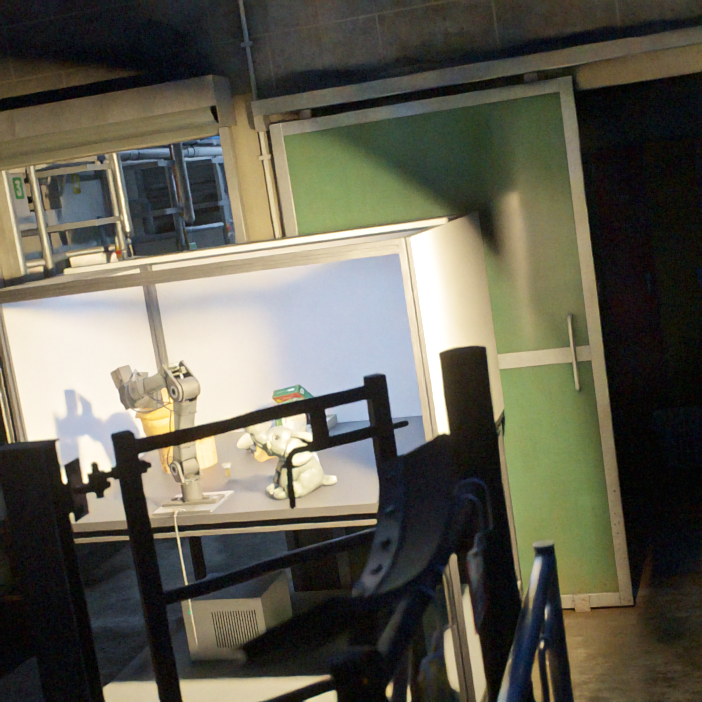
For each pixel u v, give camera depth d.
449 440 1.631
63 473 3.946
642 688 3.955
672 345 7.119
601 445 4.559
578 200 4.403
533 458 4.631
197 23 4.682
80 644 2.352
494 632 2.144
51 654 2.309
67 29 4.814
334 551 2.557
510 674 1.746
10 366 3.641
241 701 3.770
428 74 4.425
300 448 2.512
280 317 4.578
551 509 4.652
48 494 2.245
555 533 4.665
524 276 4.509
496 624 2.141
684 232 6.984
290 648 1.092
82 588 2.329
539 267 4.490
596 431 4.553
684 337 7.094
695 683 3.935
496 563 2.124
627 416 7.260
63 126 4.683
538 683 4.107
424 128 4.496
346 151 4.583
